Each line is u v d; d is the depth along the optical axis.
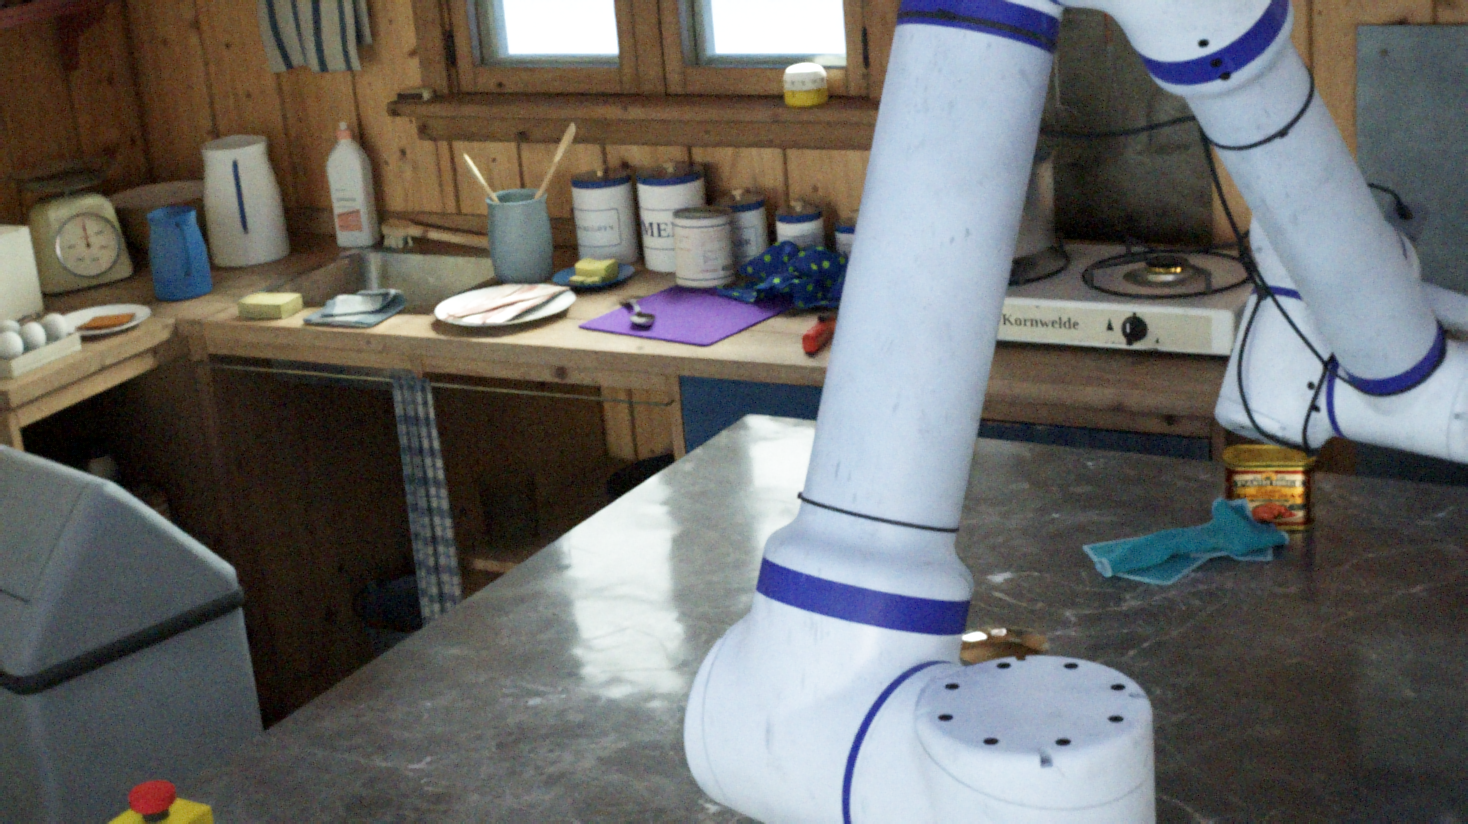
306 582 4.036
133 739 3.101
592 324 3.437
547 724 2.113
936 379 1.540
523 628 2.336
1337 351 1.776
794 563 1.548
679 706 2.126
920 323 1.536
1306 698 2.026
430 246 4.045
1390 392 1.788
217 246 4.020
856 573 1.525
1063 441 3.031
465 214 4.048
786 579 1.552
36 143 4.116
